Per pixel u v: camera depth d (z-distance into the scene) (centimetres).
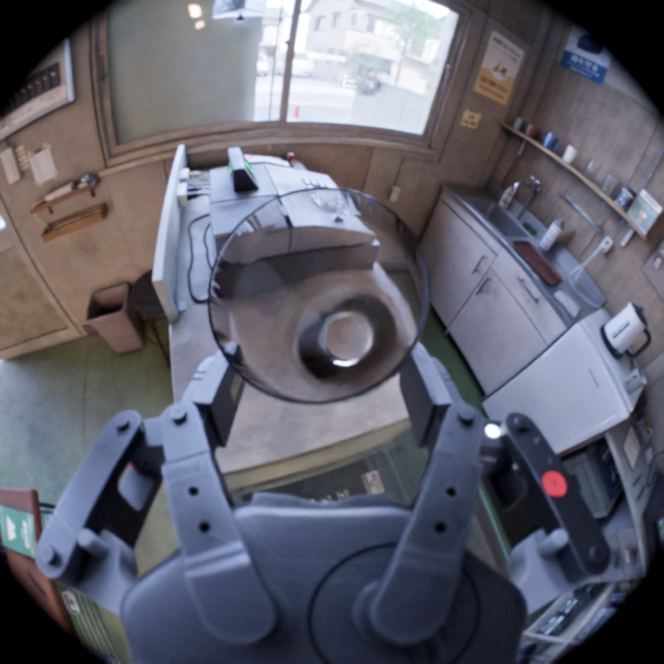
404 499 119.8
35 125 41.4
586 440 88.6
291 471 59.0
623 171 66.5
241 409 46.5
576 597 68.0
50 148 53.8
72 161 65.0
